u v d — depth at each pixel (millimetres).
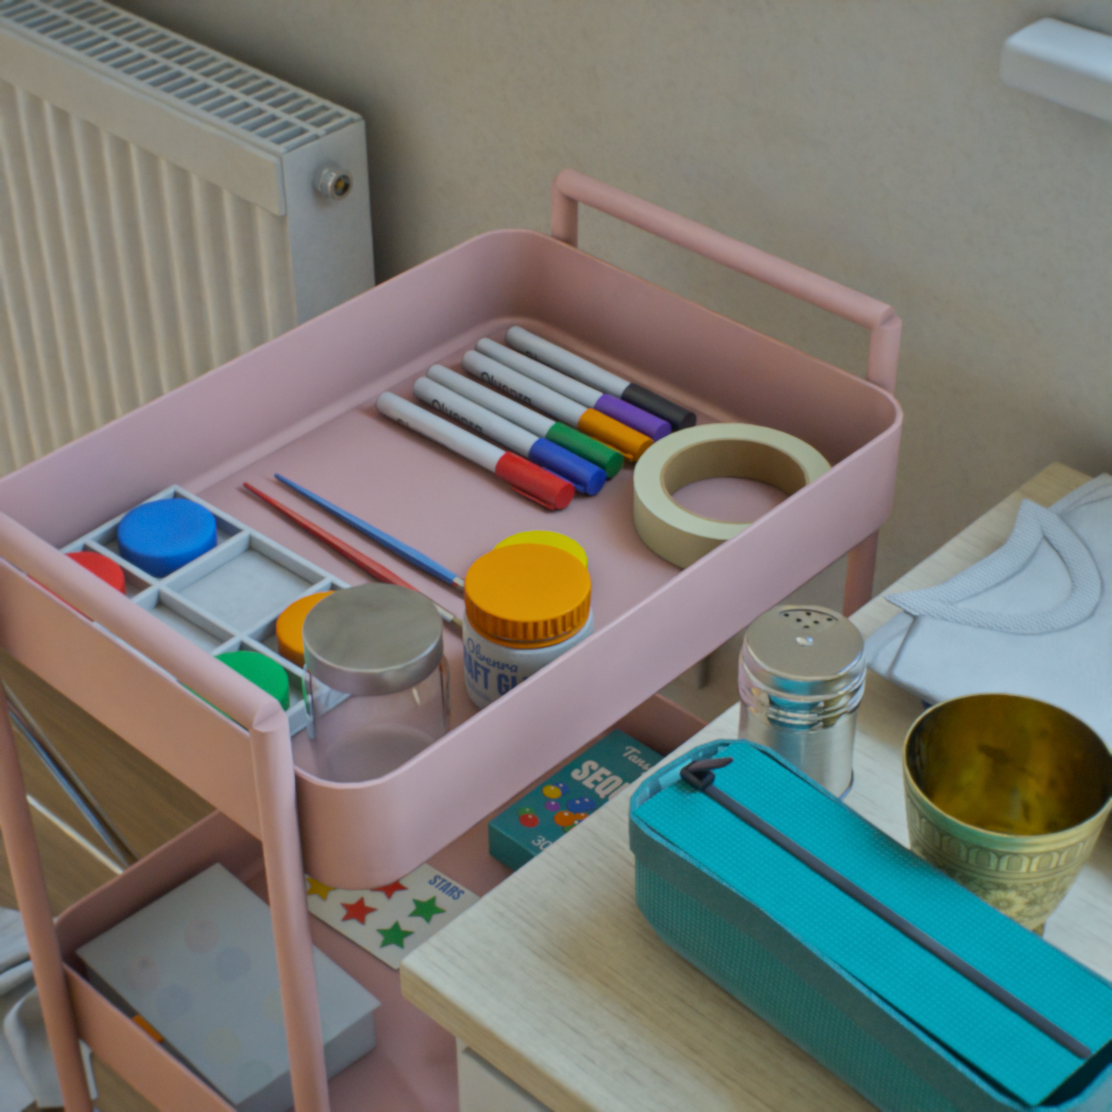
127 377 1630
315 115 1412
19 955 1787
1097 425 1132
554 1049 822
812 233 1211
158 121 1432
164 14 1557
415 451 1173
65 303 1643
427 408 1206
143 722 962
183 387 1111
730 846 818
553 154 1333
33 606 989
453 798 919
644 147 1274
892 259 1179
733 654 1435
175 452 1126
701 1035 828
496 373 1213
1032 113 1071
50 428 1765
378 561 1094
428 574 1086
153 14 1566
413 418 1178
